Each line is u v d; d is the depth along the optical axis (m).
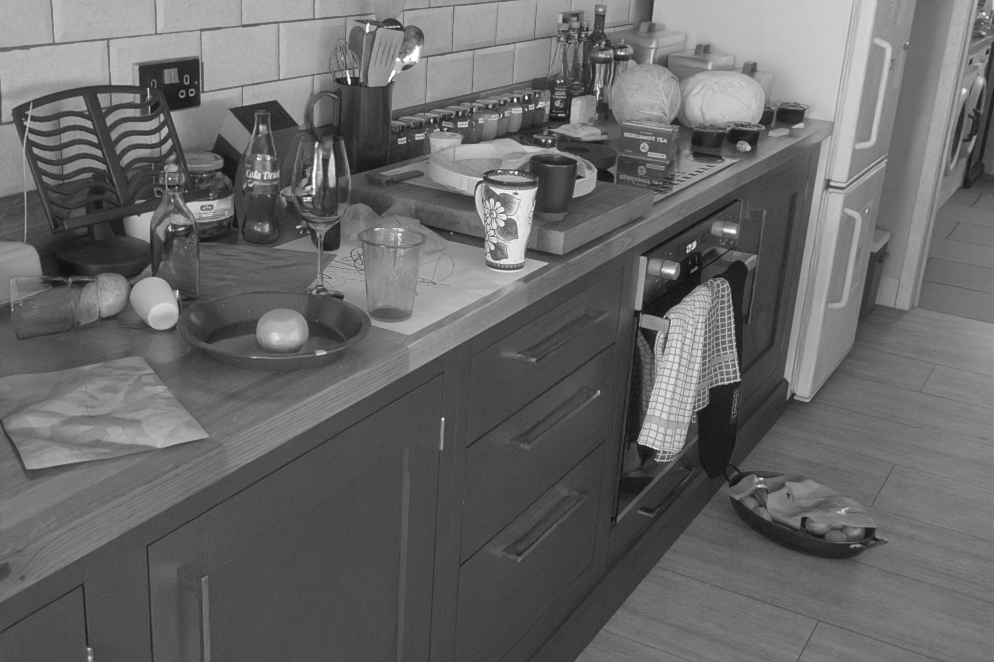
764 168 2.819
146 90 1.742
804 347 3.597
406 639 1.759
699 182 2.512
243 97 2.080
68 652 1.129
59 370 1.375
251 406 1.316
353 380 1.420
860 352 4.214
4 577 1.003
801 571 2.795
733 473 3.253
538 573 2.176
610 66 3.373
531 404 1.972
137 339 1.479
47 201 1.580
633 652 2.452
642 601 2.632
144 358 1.424
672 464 2.739
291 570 1.457
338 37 2.276
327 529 1.509
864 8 3.239
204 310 1.521
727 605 2.639
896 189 4.598
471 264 1.862
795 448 3.429
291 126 1.972
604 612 2.515
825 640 2.537
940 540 2.977
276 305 1.582
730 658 2.454
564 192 1.928
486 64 2.806
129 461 1.177
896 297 4.712
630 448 2.446
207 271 1.741
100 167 1.822
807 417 3.644
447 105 2.675
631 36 3.317
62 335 1.476
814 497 3.000
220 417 1.285
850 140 3.358
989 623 2.640
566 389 2.094
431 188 2.120
